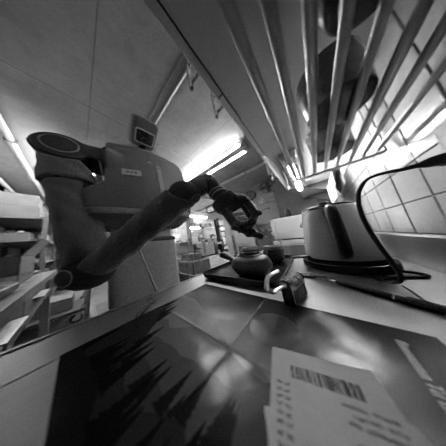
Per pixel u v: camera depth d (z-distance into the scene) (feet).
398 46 0.379
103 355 0.389
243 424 0.216
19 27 1.965
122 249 1.020
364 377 0.262
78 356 0.396
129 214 1.398
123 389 0.289
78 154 1.320
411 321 0.396
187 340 0.414
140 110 3.338
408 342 0.329
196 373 0.307
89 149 1.374
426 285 0.596
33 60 2.307
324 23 0.347
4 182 5.489
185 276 5.462
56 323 4.108
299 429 0.201
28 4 1.796
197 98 3.199
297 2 0.592
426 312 0.427
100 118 3.433
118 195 1.359
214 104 1.179
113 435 0.219
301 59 0.791
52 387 0.311
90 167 1.509
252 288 0.770
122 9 1.907
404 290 0.574
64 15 1.906
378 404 0.221
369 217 1.610
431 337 0.336
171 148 4.775
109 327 0.530
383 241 1.266
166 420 0.230
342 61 0.395
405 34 0.354
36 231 7.255
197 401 0.253
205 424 0.220
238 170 6.854
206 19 0.612
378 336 0.355
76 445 0.212
